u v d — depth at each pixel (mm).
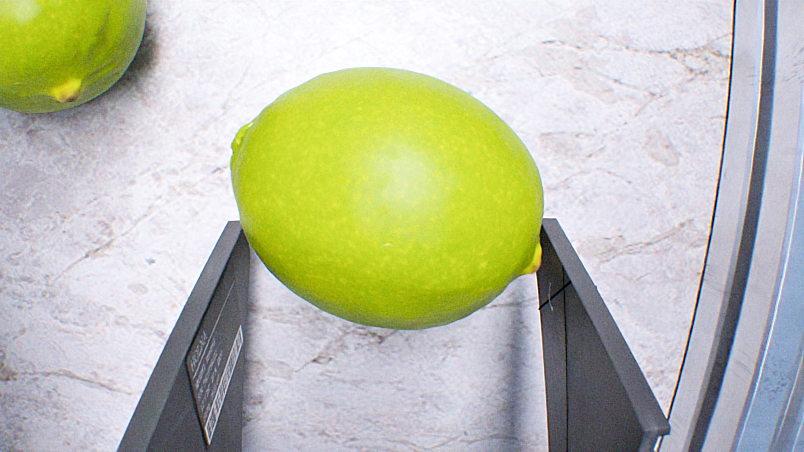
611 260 177
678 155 175
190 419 96
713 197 178
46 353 169
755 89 159
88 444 173
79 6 110
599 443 97
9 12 101
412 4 165
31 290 166
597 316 106
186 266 169
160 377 90
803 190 137
